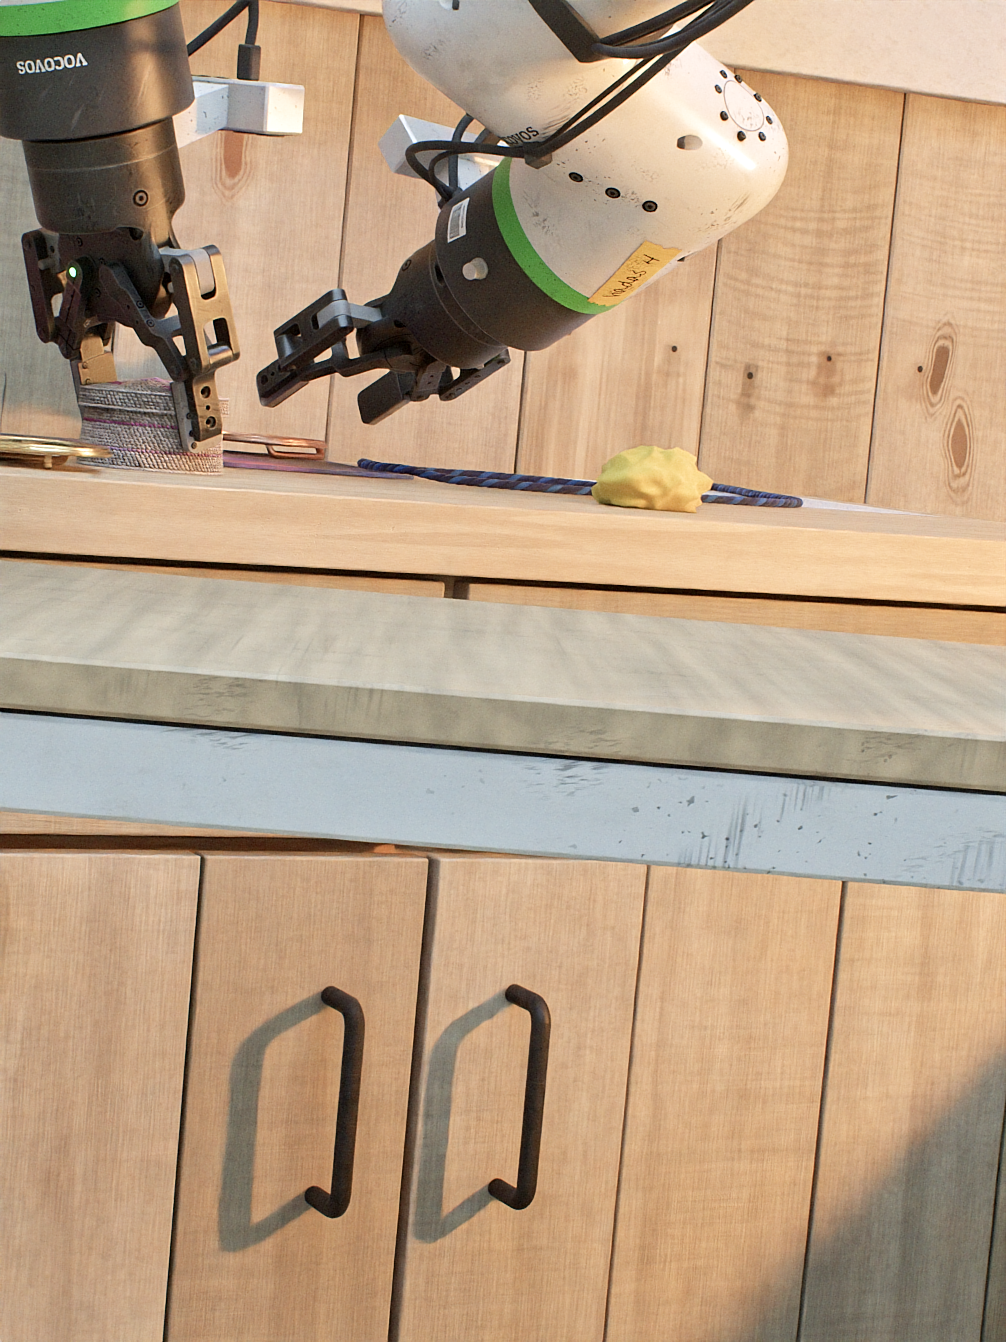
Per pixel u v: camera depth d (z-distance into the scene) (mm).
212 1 1946
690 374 2132
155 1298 1484
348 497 1465
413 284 1747
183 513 1430
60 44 1460
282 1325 1515
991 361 2241
